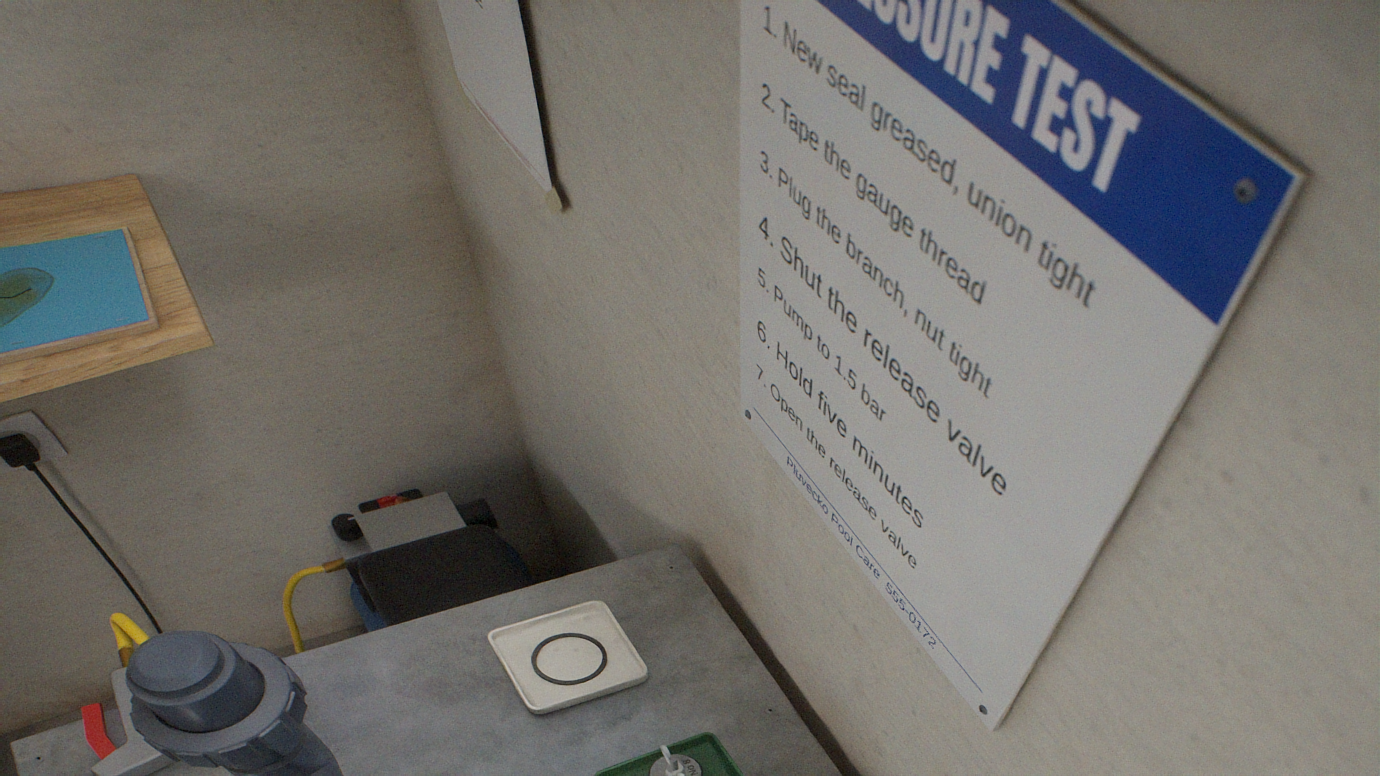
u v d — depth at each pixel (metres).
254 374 1.303
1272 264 0.284
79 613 1.548
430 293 1.301
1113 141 0.300
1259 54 0.255
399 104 1.067
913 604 0.588
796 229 0.498
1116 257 0.324
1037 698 0.530
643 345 0.830
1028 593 0.471
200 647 0.622
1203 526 0.363
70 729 0.854
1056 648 0.489
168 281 0.941
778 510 0.737
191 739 0.650
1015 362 0.398
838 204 0.453
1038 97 0.316
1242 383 0.316
